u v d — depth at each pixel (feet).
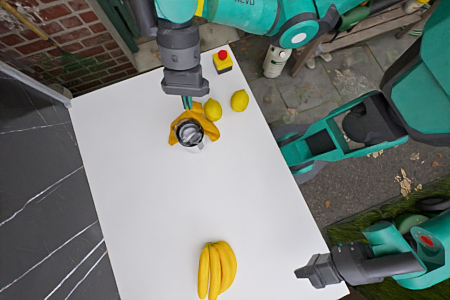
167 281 2.030
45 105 2.056
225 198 2.207
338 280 1.404
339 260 1.417
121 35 4.695
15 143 1.557
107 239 2.110
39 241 1.433
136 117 2.399
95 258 1.885
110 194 2.208
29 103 1.858
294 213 2.178
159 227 2.139
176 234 2.125
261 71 5.256
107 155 2.299
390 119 1.417
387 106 1.411
